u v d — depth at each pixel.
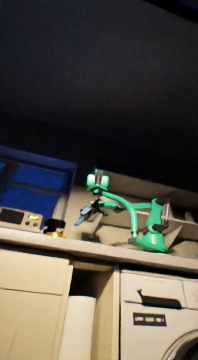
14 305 0.591
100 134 2.304
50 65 1.764
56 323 0.592
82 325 0.678
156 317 0.694
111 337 0.629
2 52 1.701
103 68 1.765
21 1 1.445
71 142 2.126
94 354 0.680
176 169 2.382
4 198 1.634
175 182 2.205
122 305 0.688
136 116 2.110
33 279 0.651
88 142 2.215
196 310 0.755
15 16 1.512
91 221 1.549
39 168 1.936
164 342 0.651
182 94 1.911
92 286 0.895
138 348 0.619
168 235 1.628
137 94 1.930
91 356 0.692
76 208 1.588
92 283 0.906
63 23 1.532
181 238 1.703
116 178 1.688
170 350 0.648
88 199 1.684
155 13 1.464
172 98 1.945
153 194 1.833
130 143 2.384
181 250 1.620
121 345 0.614
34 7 1.468
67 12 1.481
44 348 0.547
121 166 1.886
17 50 1.685
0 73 1.833
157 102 1.983
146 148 2.431
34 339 0.554
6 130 1.948
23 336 0.551
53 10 1.476
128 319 0.665
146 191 1.804
